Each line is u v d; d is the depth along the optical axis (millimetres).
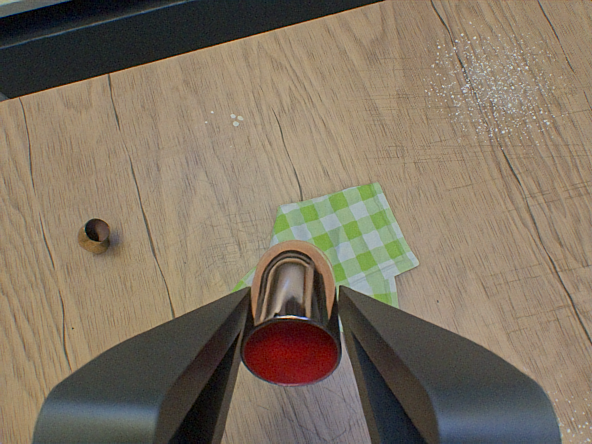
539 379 423
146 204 466
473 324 436
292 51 514
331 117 492
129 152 481
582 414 415
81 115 492
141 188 471
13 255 452
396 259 447
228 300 123
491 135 487
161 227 460
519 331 434
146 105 495
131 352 84
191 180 473
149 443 65
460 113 494
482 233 459
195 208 465
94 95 498
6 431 410
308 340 134
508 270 450
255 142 484
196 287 444
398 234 457
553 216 464
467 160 480
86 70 647
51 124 489
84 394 69
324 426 412
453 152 482
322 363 123
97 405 67
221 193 469
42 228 459
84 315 437
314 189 471
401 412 105
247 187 471
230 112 494
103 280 446
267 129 488
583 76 507
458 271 449
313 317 109
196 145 483
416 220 463
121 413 66
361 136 487
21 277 446
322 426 412
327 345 126
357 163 479
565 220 463
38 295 442
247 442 408
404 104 497
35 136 485
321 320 109
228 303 120
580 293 444
